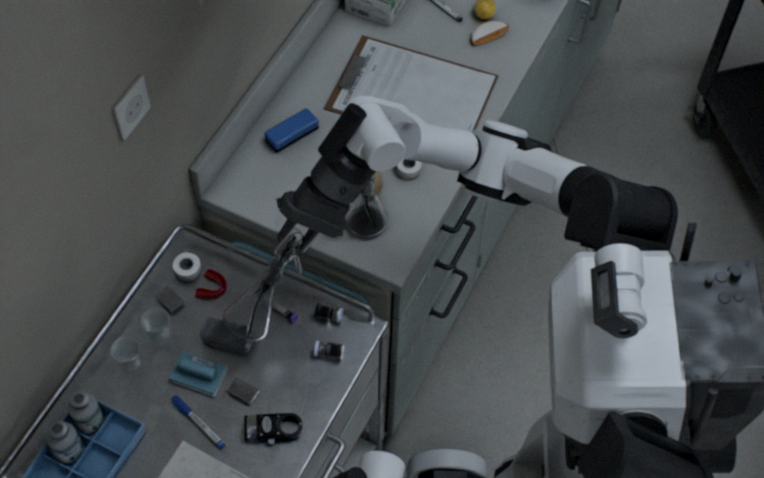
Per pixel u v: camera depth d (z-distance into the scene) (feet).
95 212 6.547
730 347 5.319
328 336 7.074
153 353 6.991
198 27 6.803
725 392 5.321
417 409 10.105
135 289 7.093
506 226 11.159
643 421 5.266
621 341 5.377
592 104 11.998
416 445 9.924
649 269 5.572
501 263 10.931
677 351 5.324
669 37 12.522
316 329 7.098
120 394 6.841
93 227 6.597
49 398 6.953
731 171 11.560
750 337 5.337
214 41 7.073
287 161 7.866
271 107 8.118
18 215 5.813
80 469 6.572
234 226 7.836
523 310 10.659
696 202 11.349
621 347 5.360
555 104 10.534
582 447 5.890
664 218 5.926
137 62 6.303
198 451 6.651
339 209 6.323
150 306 7.166
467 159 6.441
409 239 7.541
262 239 7.791
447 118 8.073
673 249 11.048
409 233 7.567
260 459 6.636
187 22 6.651
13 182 5.651
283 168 7.834
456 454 9.191
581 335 5.422
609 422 5.210
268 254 7.657
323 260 7.558
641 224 5.852
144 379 6.897
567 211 6.076
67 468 6.510
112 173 6.548
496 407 10.128
